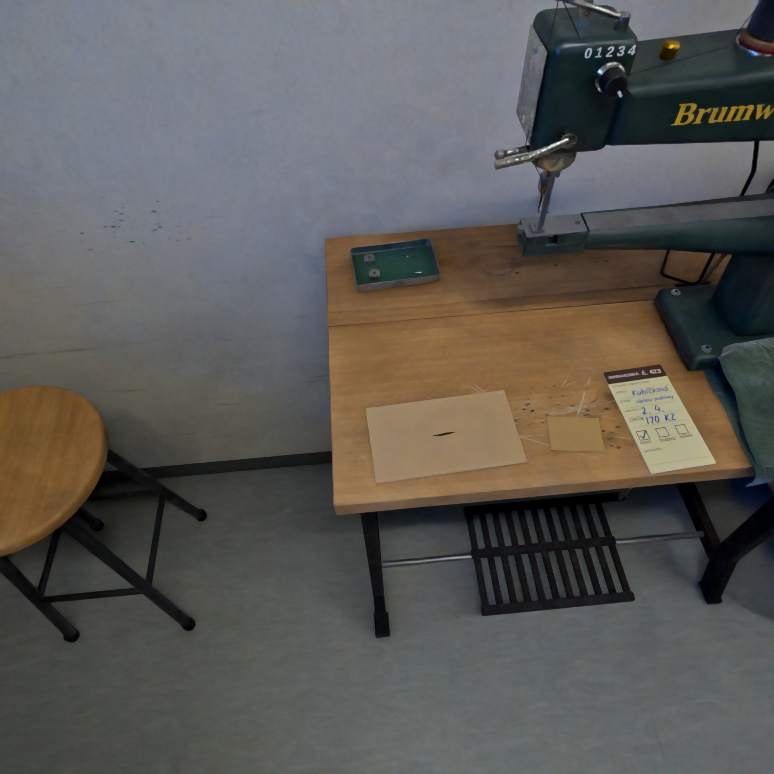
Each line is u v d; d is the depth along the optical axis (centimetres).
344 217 85.5
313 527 137.7
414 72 69.0
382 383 68.8
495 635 122.1
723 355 65.4
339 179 80.1
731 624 122.1
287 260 91.4
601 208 88.4
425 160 78.9
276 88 69.1
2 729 114.2
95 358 106.7
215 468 145.0
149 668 120.1
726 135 45.2
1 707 116.5
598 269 79.6
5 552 79.6
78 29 62.1
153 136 72.7
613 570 129.6
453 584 128.8
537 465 61.7
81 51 63.9
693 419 64.6
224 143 74.3
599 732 111.1
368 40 65.6
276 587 129.4
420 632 122.9
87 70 65.6
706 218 55.9
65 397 93.8
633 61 40.8
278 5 61.9
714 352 66.7
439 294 77.5
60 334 100.6
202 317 100.3
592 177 83.6
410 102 72.0
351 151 76.8
